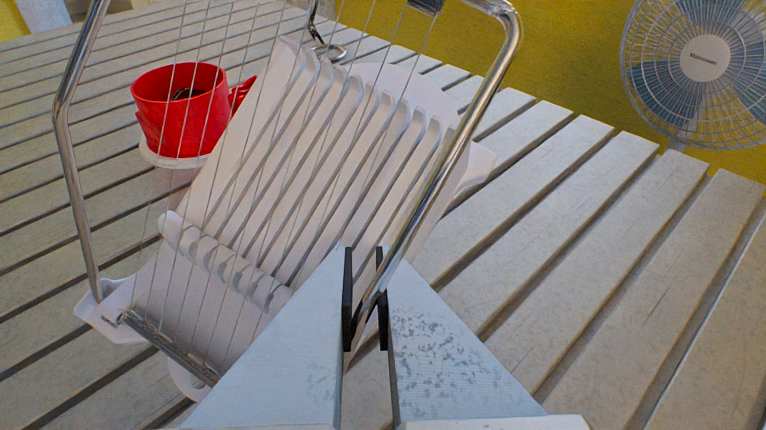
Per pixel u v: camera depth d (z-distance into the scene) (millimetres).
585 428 70
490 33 1358
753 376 300
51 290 358
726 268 386
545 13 1205
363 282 184
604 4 1087
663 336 323
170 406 287
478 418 72
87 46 128
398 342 94
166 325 190
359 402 288
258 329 188
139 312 193
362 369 305
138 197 440
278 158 198
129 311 182
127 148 505
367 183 190
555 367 319
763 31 766
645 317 335
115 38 743
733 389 293
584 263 375
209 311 191
